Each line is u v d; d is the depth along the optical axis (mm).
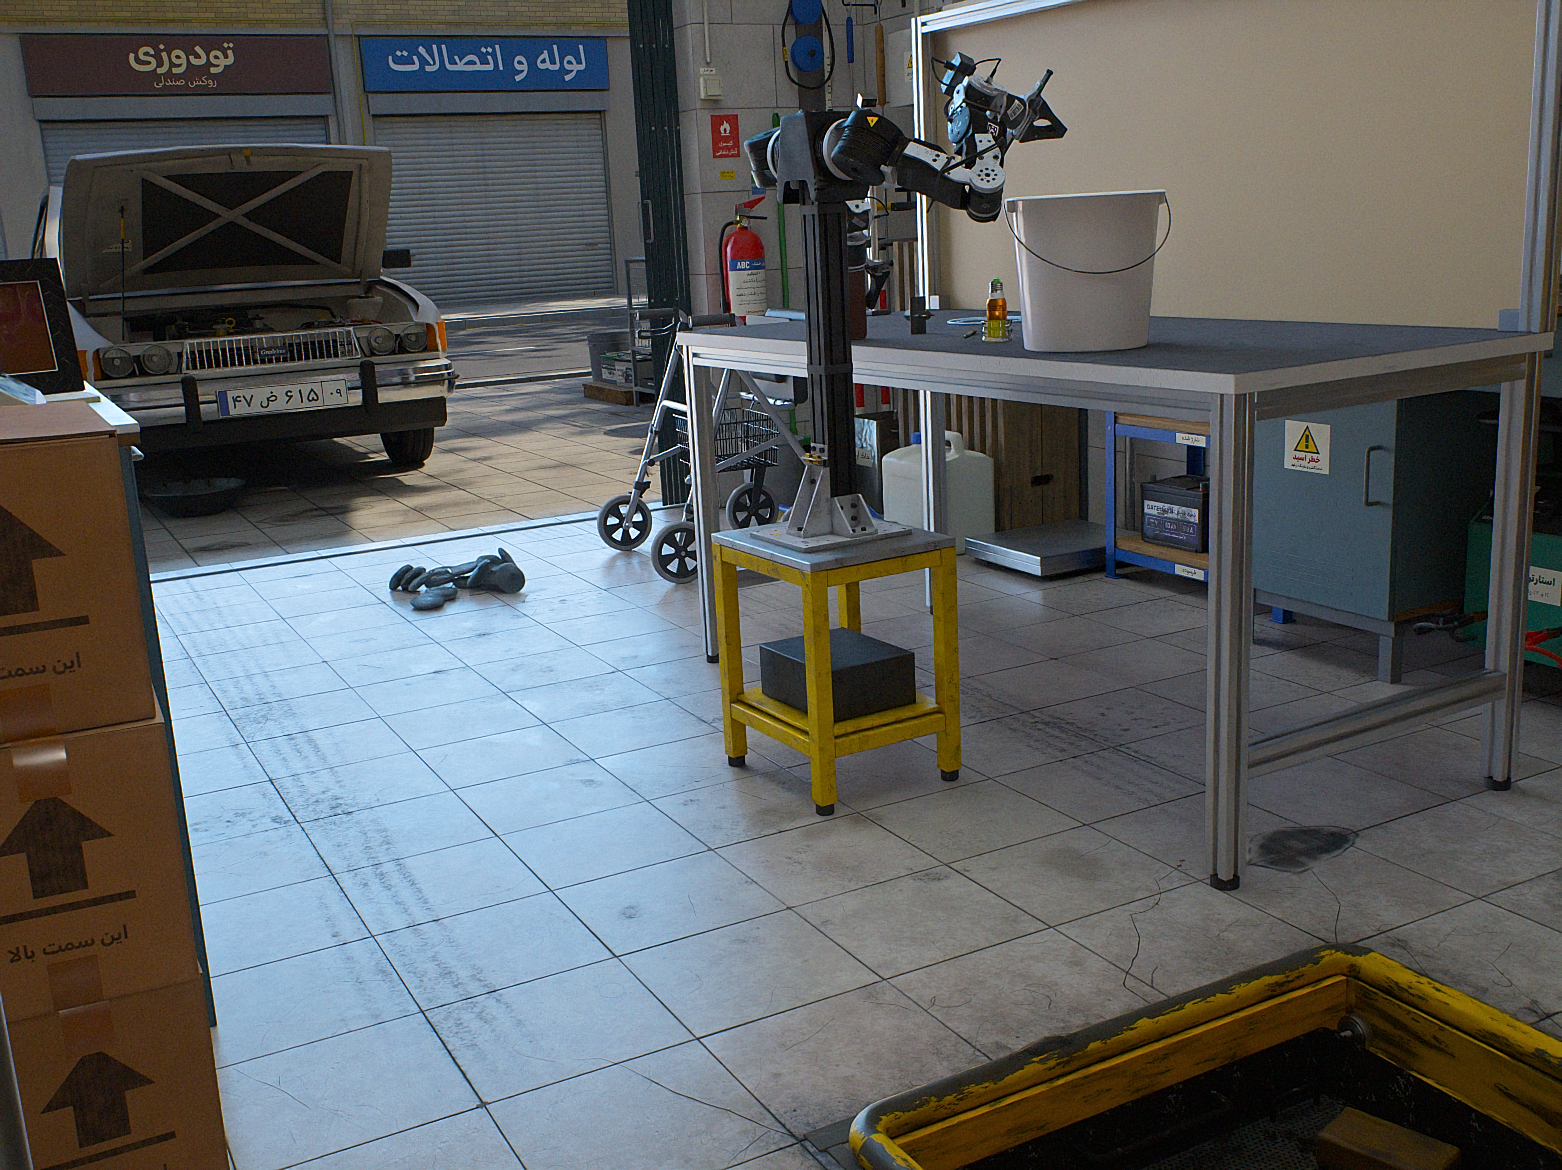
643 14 5533
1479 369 2540
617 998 2197
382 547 5458
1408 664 3528
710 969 2267
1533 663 3470
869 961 2266
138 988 1643
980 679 3586
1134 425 4302
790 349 3247
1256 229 3094
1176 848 2602
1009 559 4559
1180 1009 2016
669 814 2868
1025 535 4728
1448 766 2901
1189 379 2298
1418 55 2724
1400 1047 2069
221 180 6610
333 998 2241
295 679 3884
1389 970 2085
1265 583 3658
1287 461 3538
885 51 5686
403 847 2780
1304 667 3546
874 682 2894
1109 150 3405
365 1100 1971
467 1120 1914
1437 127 2716
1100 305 2630
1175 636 3851
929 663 3733
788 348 3253
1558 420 3317
